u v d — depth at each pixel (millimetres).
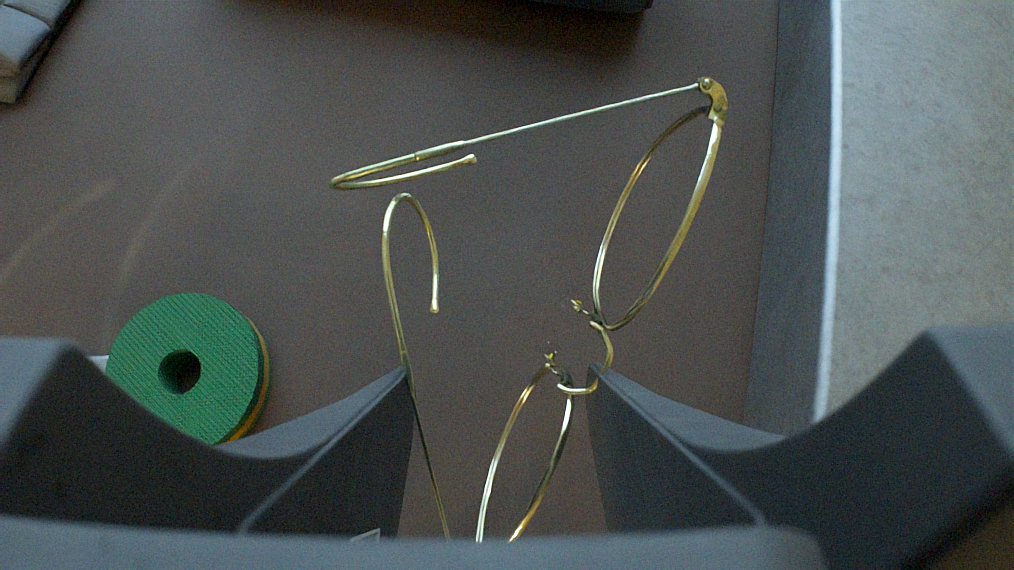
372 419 102
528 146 434
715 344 391
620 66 460
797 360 313
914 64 349
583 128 440
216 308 362
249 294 393
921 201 317
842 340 290
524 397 174
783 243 372
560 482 360
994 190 322
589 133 439
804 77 392
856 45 351
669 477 82
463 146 118
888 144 328
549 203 420
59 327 380
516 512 354
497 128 438
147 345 353
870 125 332
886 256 305
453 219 414
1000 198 320
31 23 437
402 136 434
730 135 443
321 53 457
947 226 313
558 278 402
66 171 419
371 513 102
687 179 429
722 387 382
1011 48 359
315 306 391
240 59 454
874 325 293
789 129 403
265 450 71
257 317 388
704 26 476
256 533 56
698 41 471
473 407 373
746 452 59
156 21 466
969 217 315
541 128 439
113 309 386
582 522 353
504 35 466
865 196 317
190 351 359
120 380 346
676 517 79
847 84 341
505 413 373
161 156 424
